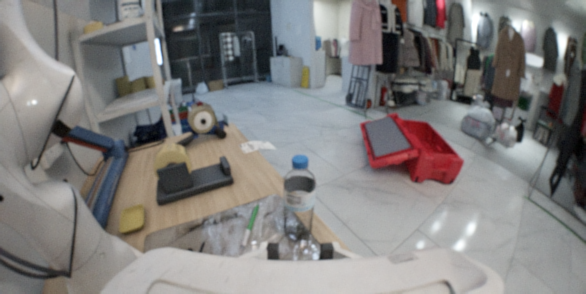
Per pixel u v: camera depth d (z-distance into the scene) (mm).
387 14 2442
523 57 1201
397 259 92
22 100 95
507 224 881
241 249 350
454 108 3588
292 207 324
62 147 437
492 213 1036
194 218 434
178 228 404
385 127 1991
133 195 503
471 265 59
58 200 144
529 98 3849
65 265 138
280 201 479
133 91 1148
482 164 1644
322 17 6432
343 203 1461
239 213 448
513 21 2354
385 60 2824
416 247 1008
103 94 923
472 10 3422
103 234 218
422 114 3188
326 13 6425
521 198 1028
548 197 837
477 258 778
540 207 818
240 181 558
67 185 176
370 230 1202
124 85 1134
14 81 84
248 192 514
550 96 1533
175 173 465
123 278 70
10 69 78
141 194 508
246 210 456
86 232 177
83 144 416
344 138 2443
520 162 1507
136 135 1292
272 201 479
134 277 73
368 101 3390
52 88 135
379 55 2594
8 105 78
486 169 1550
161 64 4309
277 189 520
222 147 749
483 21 3206
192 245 365
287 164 1998
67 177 468
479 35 3531
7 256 55
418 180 1535
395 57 2773
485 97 2465
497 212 1023
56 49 179
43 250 116
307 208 325
